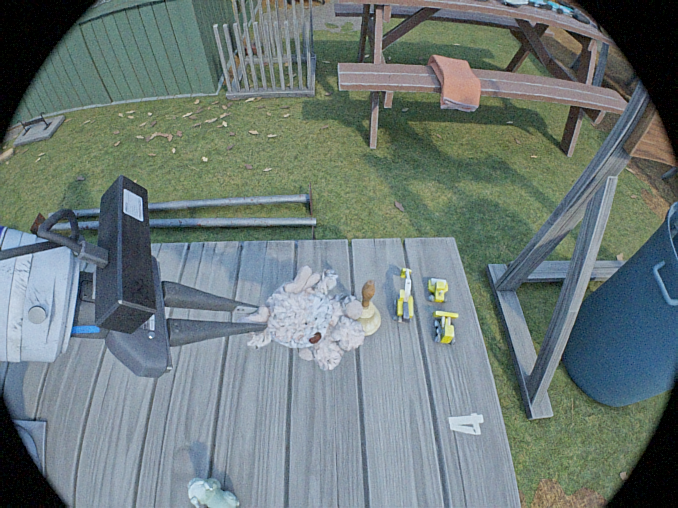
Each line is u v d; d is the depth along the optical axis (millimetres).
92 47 1865
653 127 581
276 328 363
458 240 1512
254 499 511
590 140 2044
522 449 1013
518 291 1360
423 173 1774
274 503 509
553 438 1028
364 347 665
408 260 791
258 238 1505
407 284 686
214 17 2170
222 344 665
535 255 1090
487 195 1687
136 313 179
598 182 790
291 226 1548
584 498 902
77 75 2018
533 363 1143
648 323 770
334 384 623
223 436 567
